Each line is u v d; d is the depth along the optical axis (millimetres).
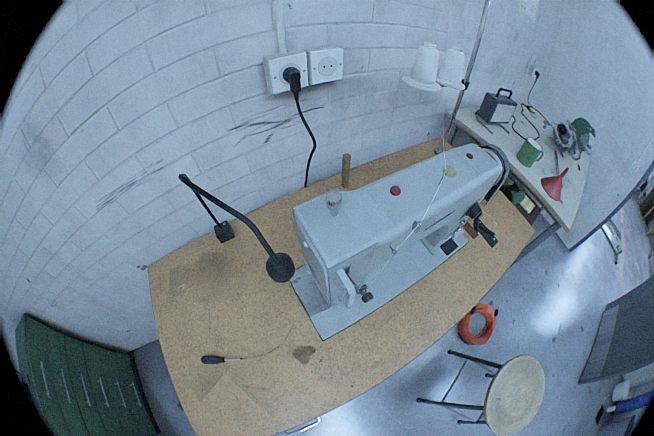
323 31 380
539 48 730
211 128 433
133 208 426
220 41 290
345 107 601
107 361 585
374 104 644
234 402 344
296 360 411
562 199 567
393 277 517
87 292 433
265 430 315
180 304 454
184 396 327
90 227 344
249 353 411
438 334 443
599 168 871
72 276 348
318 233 259
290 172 693
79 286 390
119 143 296
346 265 259
